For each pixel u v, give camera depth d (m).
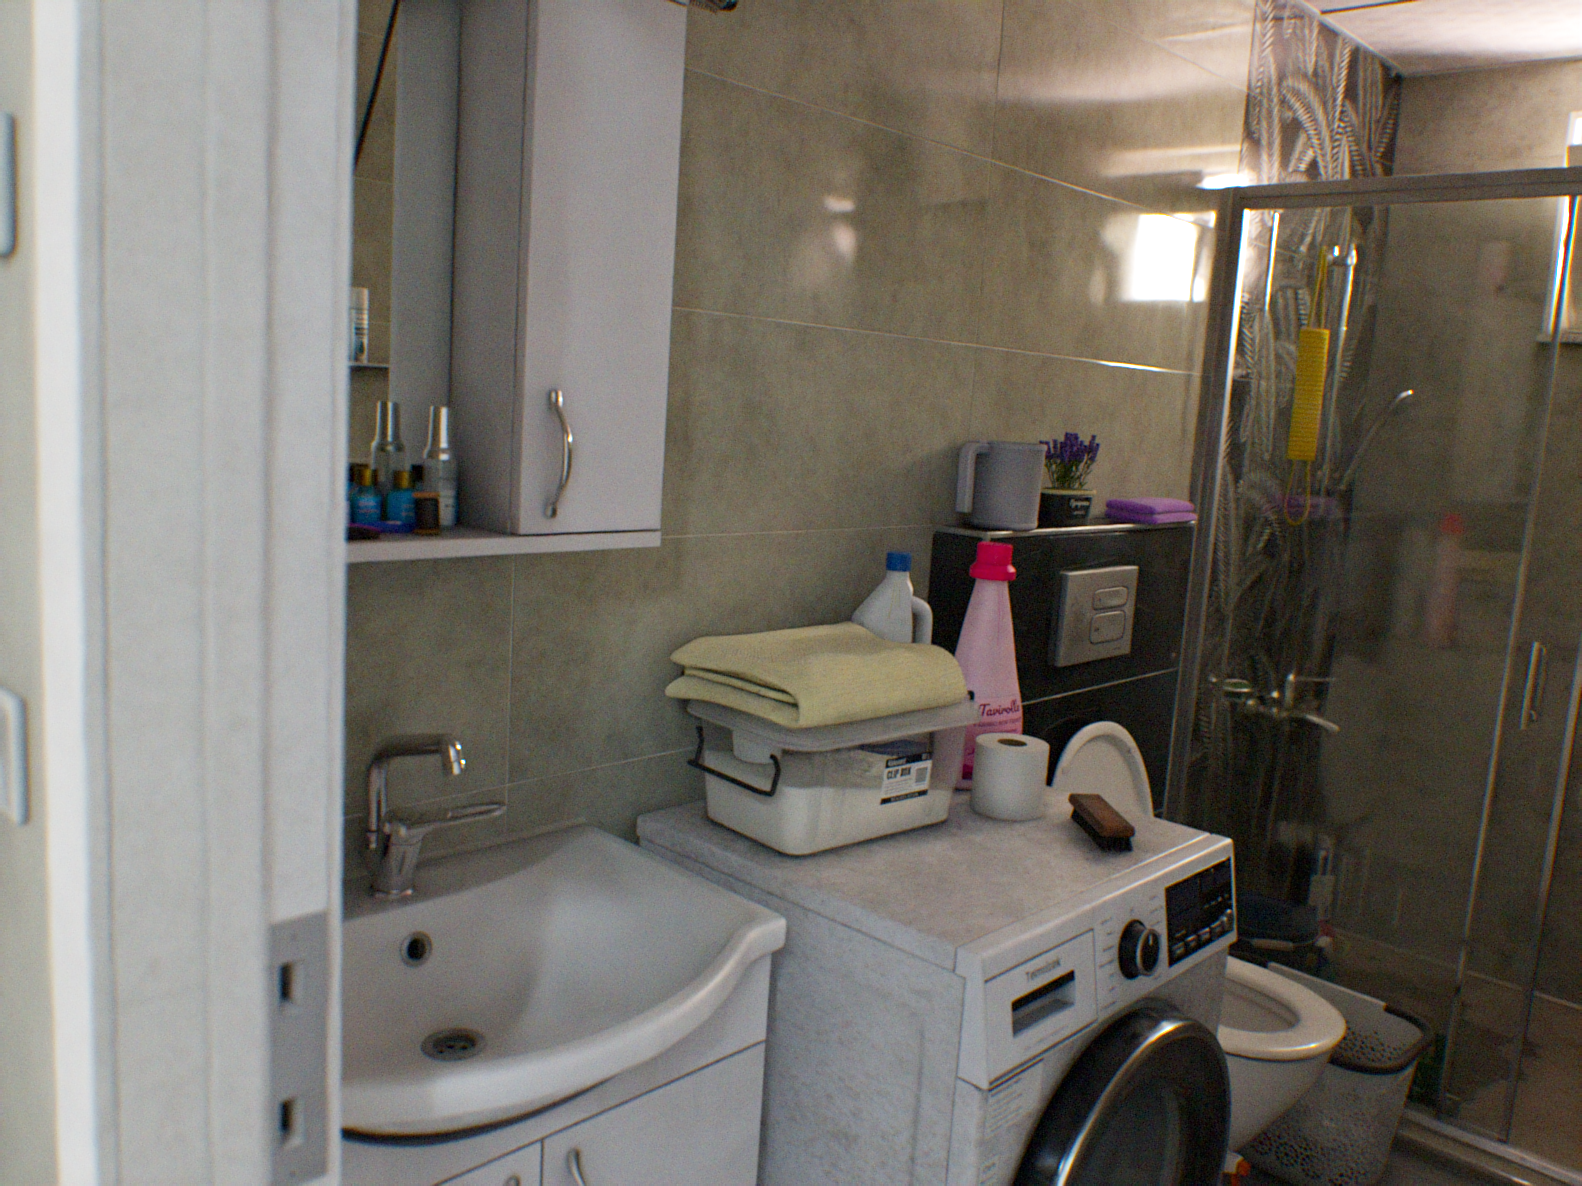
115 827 0.703
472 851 1.574
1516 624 2.438
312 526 0.760
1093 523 2.414
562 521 1.426
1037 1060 1.441
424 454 1.388
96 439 0.671
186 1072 0.752
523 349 1.361
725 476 1.805
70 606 0.689
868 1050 1.474
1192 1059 1.629
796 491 1.914
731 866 1.609
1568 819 3.215
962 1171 1.385
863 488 2.024
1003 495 2.138
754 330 1.804
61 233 0.665
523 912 1.488
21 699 0.804
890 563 1.951
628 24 1.390
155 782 0.715
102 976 0.714
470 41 1.393
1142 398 2.614
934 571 2.170
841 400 1.956
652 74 1.423
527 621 1.597
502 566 1.559
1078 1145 1.430
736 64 1.707
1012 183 2.188
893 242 1.989
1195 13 2.547
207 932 0.744
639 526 1.507
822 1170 1.537
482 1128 1.213
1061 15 2.220
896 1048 1.444
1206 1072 1.667
